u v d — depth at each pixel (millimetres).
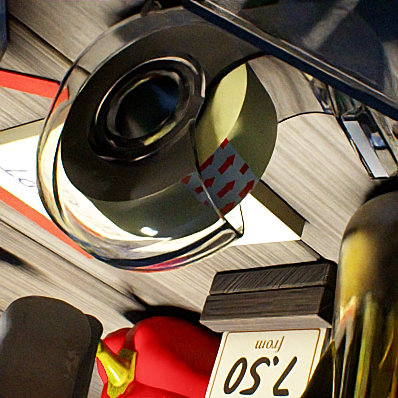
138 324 472
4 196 378
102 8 251
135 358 458
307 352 357
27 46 282
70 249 440
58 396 97
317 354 353
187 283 434
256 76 216
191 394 446
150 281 448
